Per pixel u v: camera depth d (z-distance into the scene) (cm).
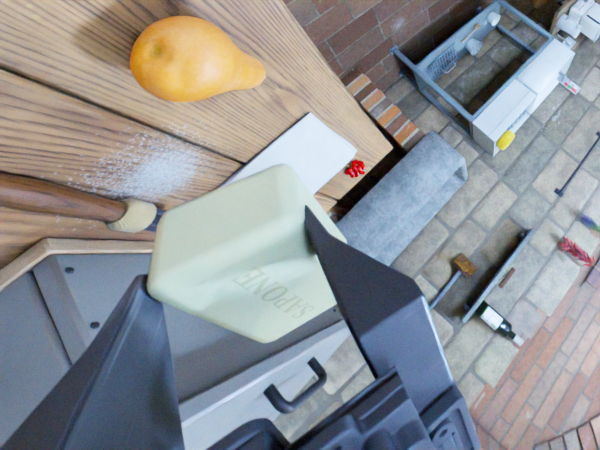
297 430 63.0
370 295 8.5
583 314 160.5
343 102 46.6
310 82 38.3
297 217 11.2
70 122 18.7
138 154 24.2
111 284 22.5
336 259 9.7
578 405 138.1
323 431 5.4
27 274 19.2
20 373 16.5
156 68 18.4
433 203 174.8
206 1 22.7
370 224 127.7
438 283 157.7
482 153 198.6
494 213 181.4
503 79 227.6
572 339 153.4
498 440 126.4
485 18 221.3
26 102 16.2
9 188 16.3
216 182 33.6
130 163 23.9
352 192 172.9
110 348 6.6
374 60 180.1
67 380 5.8
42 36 15.4
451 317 150.5
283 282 11.7
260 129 35.3
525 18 215.6
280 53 31.9
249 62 26.3
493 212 181.6
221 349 26.7
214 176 32.9
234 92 29.6
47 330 17.9
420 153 147.4
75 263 21.2
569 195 193.7
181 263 9.0
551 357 147.7
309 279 12.6
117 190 24.0
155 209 26.4
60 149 19.0
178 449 7.3
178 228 9.9
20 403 15.8
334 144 49.4
